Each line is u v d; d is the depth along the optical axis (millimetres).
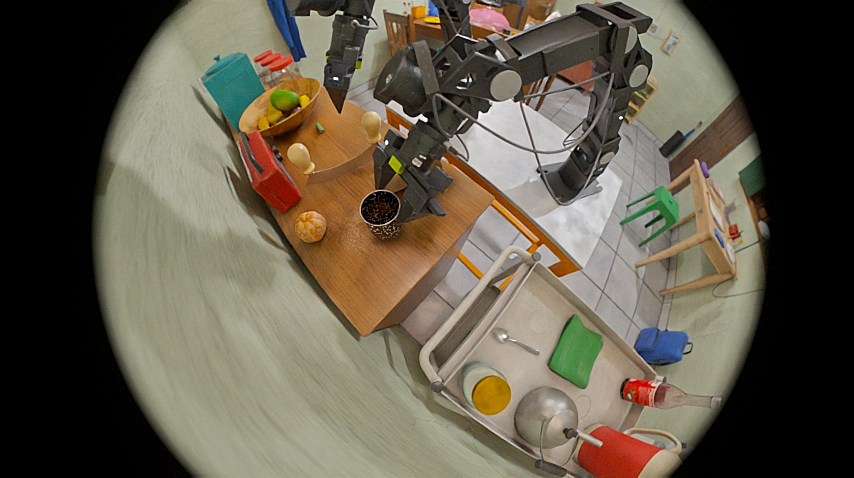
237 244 221
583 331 404
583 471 252
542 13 1949
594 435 270
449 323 360
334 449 100
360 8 191
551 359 388
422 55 178
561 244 433
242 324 132
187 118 244
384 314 365
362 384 230
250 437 59
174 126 176
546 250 1308
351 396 186
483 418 337
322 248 412
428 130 263
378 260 407
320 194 467
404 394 303
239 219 279
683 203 1390
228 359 91
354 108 613
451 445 228
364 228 435
